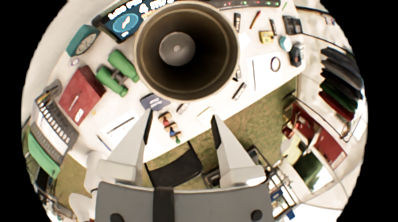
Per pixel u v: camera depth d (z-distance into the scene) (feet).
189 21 0.878
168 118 1.759
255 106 5.579
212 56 1.133
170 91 1.014
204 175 7.786
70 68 0.902
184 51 1.319
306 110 5.681
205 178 7.466
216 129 0.334
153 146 2.046
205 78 1.144
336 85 1.782
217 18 0.706
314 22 1.704
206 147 6.185
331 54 1.413
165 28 0.931
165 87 1.000
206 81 1.116
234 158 0.264
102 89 1.198
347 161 2.030
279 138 8.443
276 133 7.778
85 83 0.941
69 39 0.799
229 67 0.972
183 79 1.213
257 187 0.165
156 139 1.983
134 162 0.216
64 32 0.521
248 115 5.775
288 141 9.650
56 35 0.386
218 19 0.714
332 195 2.996
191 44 1.292
